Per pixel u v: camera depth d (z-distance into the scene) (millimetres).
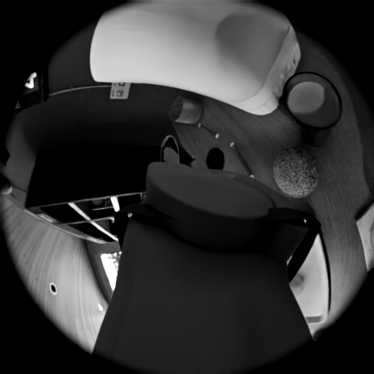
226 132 308
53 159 389
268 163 224
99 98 352
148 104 531
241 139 272
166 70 73
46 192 307
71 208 621
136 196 986
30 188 224
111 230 1502
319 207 134
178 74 82
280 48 52
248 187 50
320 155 124
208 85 106
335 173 102
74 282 1017
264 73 89
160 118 654
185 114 347
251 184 57
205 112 363
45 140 280
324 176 123
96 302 1306
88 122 424
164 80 93
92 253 2593
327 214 118
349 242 62
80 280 1280
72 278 1031
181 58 61
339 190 96
